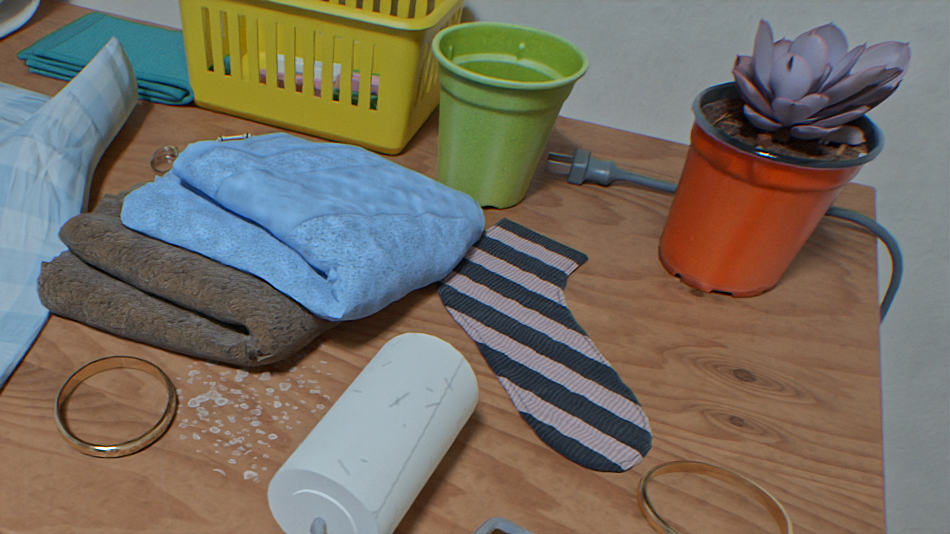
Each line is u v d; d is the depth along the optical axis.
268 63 0.546
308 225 0.386
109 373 0.405
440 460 0.349
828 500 0.372
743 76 0.422
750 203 0.426
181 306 0.416
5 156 0.464
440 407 0.335
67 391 0.391
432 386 0.335
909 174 0.559
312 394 0.402
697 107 0.431
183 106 0.600
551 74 0.503
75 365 0.408
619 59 0.581
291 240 0.392
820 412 0.411
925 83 0.521
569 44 0.489
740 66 0.421
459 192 0.474
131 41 0.629
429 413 0.330
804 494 0.374
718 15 0.539
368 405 0.322
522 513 0.358
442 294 0.457
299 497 0.312
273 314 0.390
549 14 0.579
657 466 0.372
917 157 0.550
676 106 0.587
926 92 0.524
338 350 0.425
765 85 0.416
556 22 0.581
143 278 0.405
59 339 0.421
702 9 0.541
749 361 0.436
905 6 0.498
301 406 0.396
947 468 0.700
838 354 0.443
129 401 0.393
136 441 0.366
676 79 0.575
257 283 0.399
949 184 0.554
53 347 0.416
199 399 0.396
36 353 0.413
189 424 0.385
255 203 0.393
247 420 0.388
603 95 0.602
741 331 0.453
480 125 0.477
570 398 0.404
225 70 0.611
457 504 0.360
